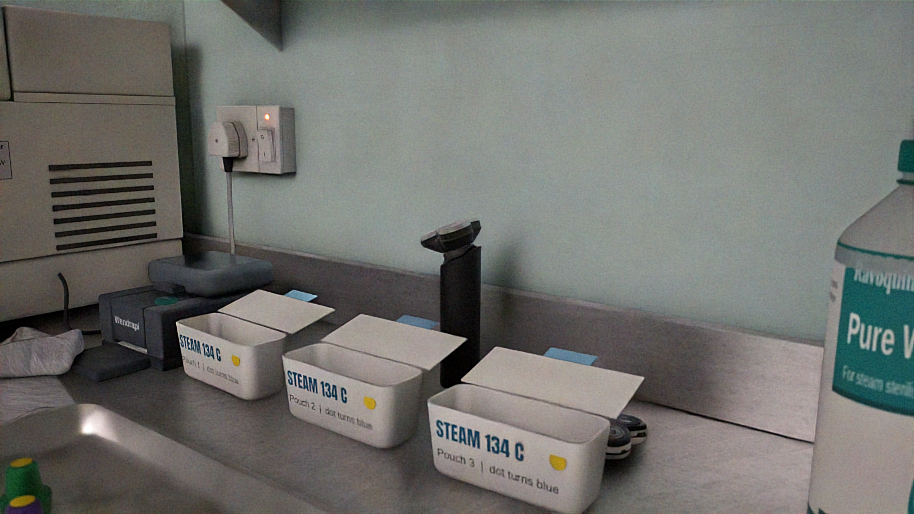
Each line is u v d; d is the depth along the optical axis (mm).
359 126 859
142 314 743
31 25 840
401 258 849
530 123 719
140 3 1094
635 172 661
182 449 506
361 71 845
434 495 501
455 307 679
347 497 497
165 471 515
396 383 555
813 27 558
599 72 668
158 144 979
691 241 639
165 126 984
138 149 958
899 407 385
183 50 1046
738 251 616
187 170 1083
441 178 797
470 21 745
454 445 511
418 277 814
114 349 769
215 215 1057
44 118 863
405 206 834
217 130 930
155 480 510
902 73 528
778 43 574
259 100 961
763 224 601
